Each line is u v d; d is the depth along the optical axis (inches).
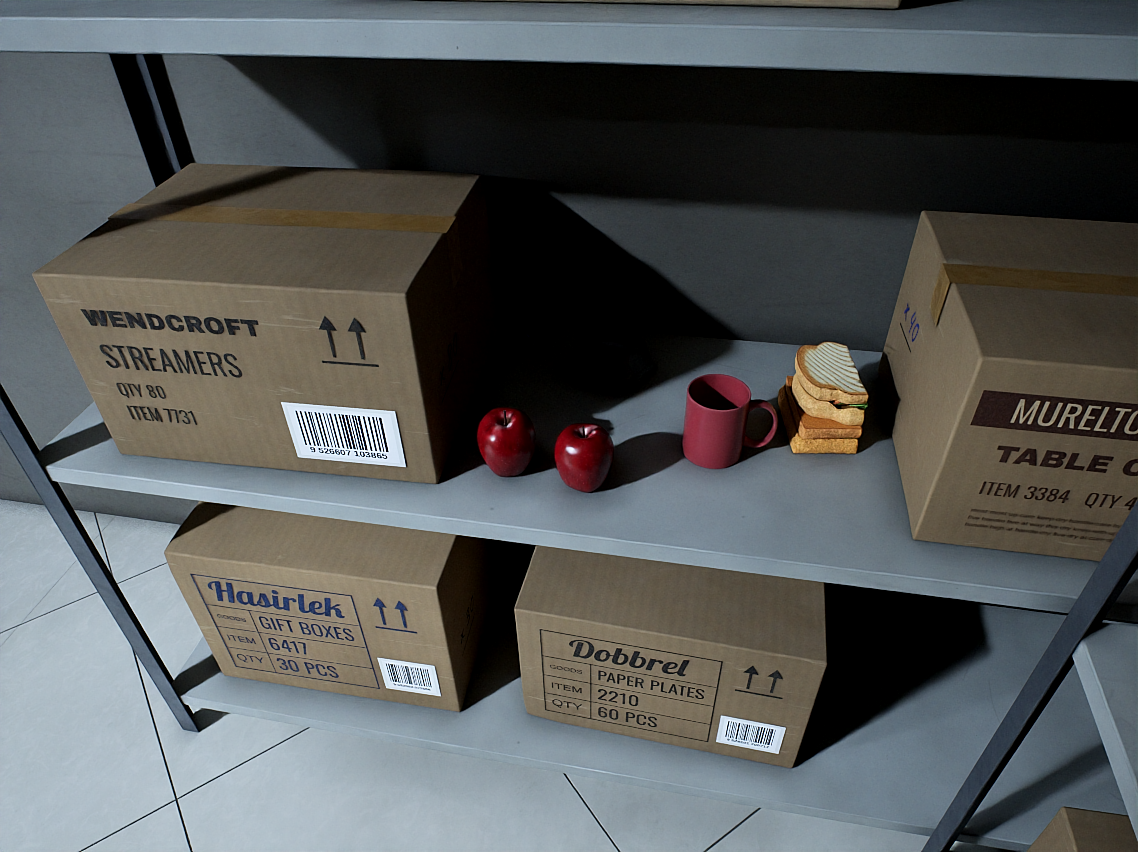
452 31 23.87
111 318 36.20
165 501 73.80
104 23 25.79
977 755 50.68
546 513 38.07
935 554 35.42
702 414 38.41
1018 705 36.37
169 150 49.32
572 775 55.21
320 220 39.01
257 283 34.00
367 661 51.90
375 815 53.29
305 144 48.27
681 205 46.09
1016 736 36.32
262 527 49.83
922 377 37.10
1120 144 39.52
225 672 56.35
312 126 47.44
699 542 36.35
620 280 49.95
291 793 54.61
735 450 39.82
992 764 38.49
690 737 50.61
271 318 34.78
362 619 48.92
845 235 45.29
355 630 49.82
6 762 56.76
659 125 43.46
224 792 54.75
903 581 34.69
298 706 54.69
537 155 45.88
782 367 47.30
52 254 57.64
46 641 65.14
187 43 25.68
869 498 38.34
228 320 35.18
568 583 47.71
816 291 47.82
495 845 51.57
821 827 51.96
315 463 40.22
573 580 47.88
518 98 44.02
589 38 23.25
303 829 52.64
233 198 41.59
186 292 34.64
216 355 36.60
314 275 34.45
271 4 26.42
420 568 46.85
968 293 33.47
